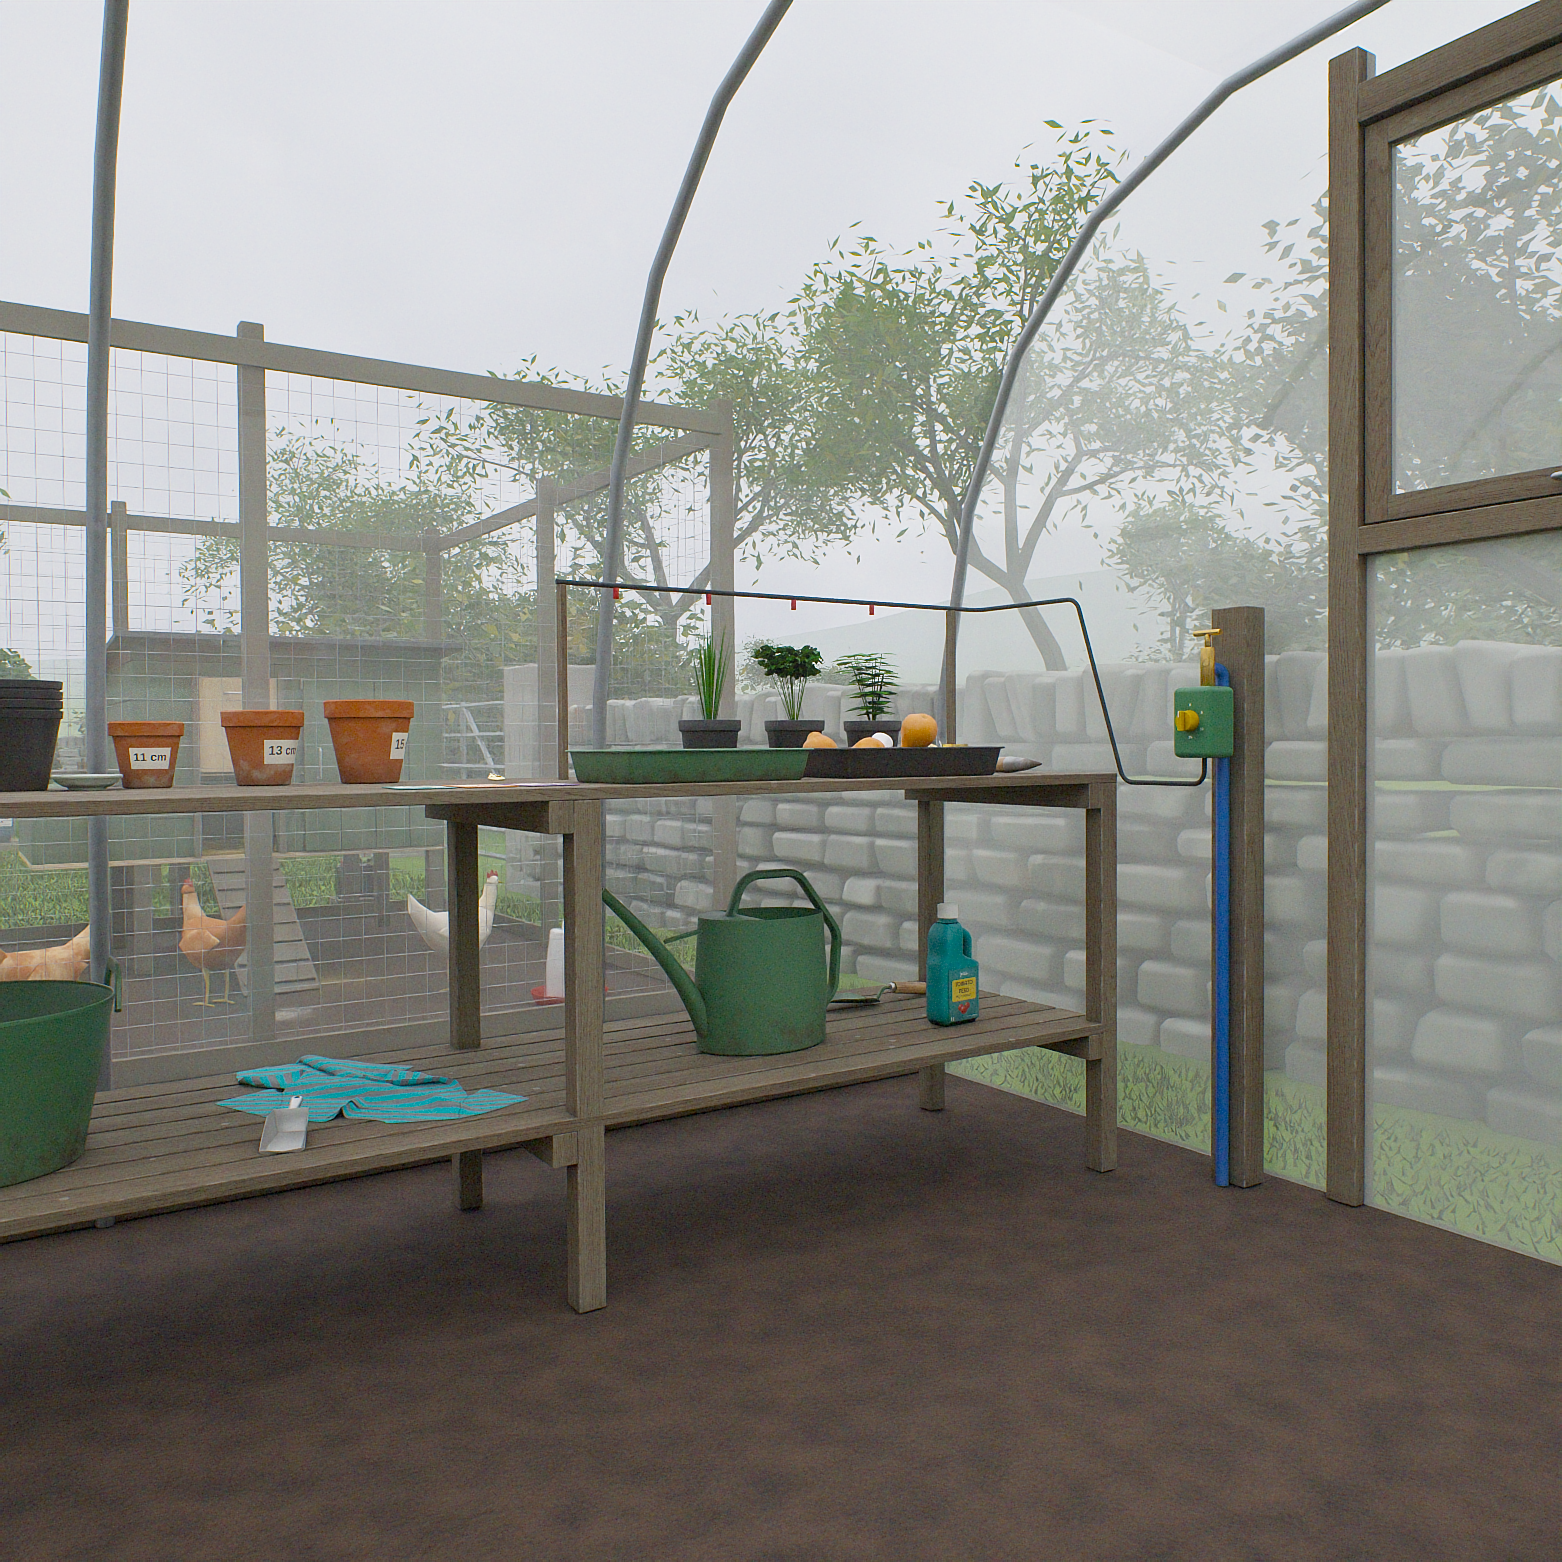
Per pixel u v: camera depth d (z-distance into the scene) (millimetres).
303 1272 2120
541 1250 2207
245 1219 2360
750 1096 2113
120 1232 2299
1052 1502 1462
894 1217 2349
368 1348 1850
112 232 2072
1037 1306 1973
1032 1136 2827
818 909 2474
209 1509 1458
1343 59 2346
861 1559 1362
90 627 2241
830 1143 2789
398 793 1787
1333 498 2381
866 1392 1715
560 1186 2528
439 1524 1428
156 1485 1506
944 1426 1627
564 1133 1934
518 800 1884
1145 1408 1667
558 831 1919
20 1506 1465
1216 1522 1421
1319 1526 1412
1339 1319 1918
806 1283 2064
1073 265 2946
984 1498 1471
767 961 2321
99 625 2246
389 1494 1486
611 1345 1855
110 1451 1580
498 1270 2124
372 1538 1403
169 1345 1861
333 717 2168
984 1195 2460
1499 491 2143
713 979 2322
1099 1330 1890
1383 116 2302
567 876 1957
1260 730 2482
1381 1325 1897
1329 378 2383
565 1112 1974
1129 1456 1555
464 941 2390
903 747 2316
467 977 2394
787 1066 2256
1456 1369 1762
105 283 2094
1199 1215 2346
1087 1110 2606
